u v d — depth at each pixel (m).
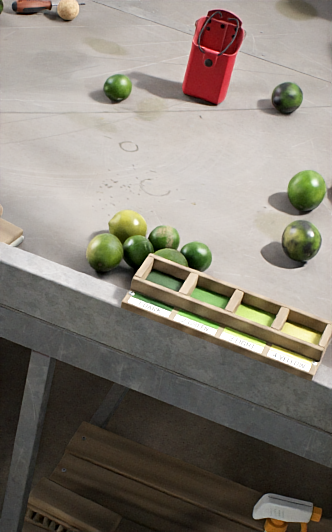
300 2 2.854
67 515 2.288
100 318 1.886
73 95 2.410
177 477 2.473
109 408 2.610
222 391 1.877
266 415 1.870
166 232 2.063
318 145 2.422
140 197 2.202
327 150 2.414
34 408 2.024
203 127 2.402
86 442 2.502
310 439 1.864
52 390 2.903
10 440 2.769
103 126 2.348
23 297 1.915
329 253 2.172
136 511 2.392
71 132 2.316
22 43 2.521
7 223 2.048
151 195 2.212
